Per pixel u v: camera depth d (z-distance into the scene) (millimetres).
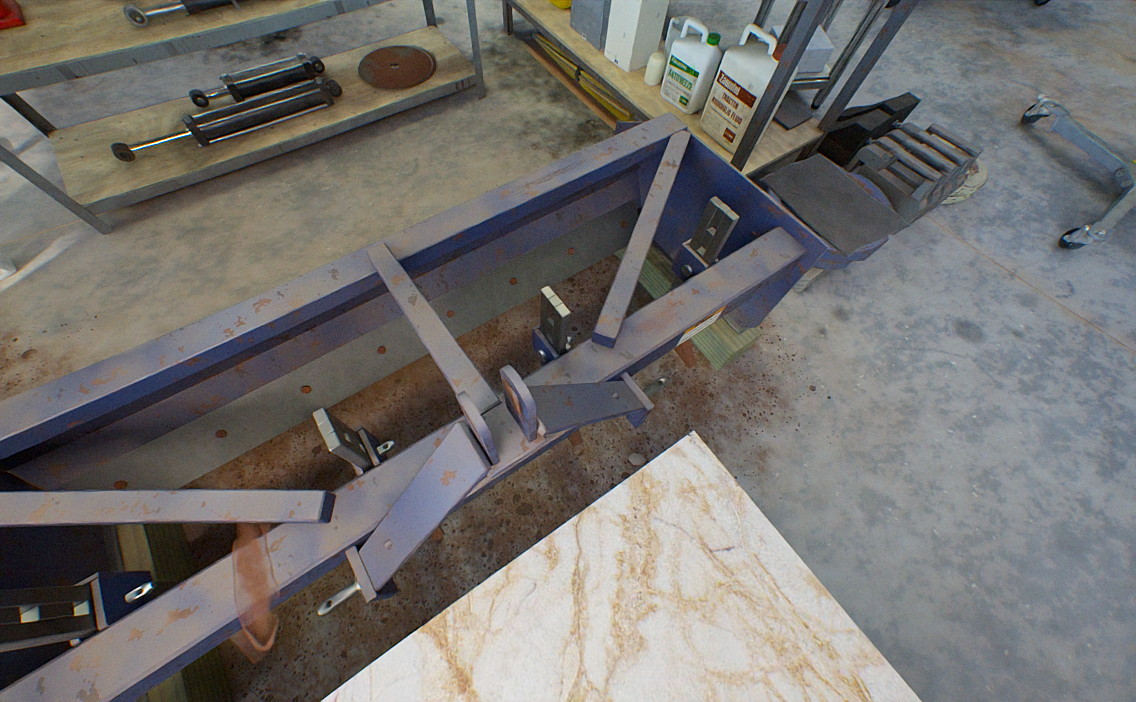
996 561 1255
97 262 1634
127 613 717
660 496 616
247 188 1829
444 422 1392
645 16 1766
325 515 731
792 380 1494
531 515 1271
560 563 573
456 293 1312
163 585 823
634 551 582
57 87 2065
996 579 1234
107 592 707
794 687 521
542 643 532
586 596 556
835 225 1548
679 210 1375
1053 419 1457
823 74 2059
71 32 1388
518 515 1270
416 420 1392
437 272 1254
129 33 1401
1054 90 2269
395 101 1932
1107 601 1222
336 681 1083
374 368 1273
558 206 1347
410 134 2014
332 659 1103
